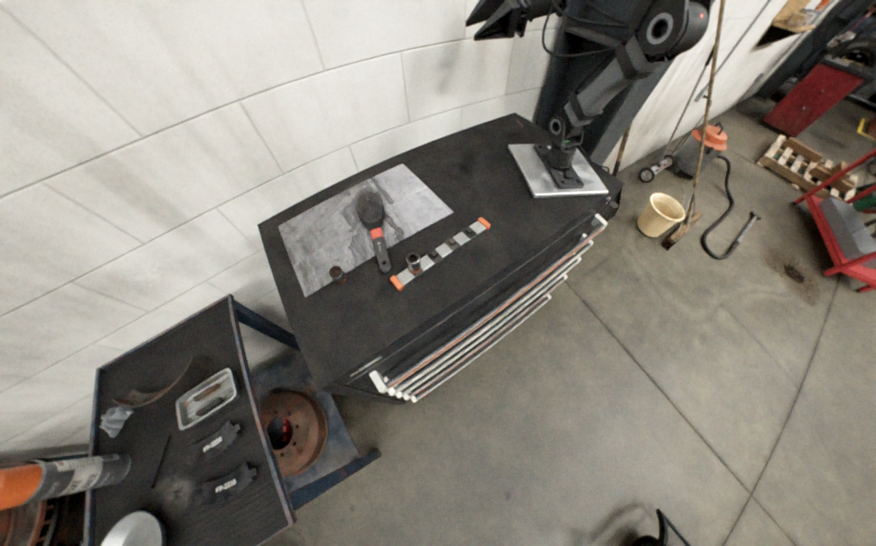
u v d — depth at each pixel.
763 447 1.063
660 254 1.716
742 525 0.908
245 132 0.491
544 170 0.626
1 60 0.240
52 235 0.389
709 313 1.471
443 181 0.619
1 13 0.219
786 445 1.058
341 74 0.518
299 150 0.598
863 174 2.447
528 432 1.180
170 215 0.508
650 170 2.017
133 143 0.382
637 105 0.734
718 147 1.831
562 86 0.886
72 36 0.262
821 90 2.344
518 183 0.618
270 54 0.416
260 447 0.488
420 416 1.228
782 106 2.699
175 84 0.364
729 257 1.708
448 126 0.816
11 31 0.231
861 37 2.140
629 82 0.384
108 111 0.334
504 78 0.772
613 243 1.761
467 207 0.574
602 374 1.308
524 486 1.057
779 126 2.819
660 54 0.301
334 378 0.394
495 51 0.676
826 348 1.316
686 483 1.015
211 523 0.411
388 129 0.704
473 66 0.682
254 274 0.793
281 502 0.429
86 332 0.551
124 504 0.415
